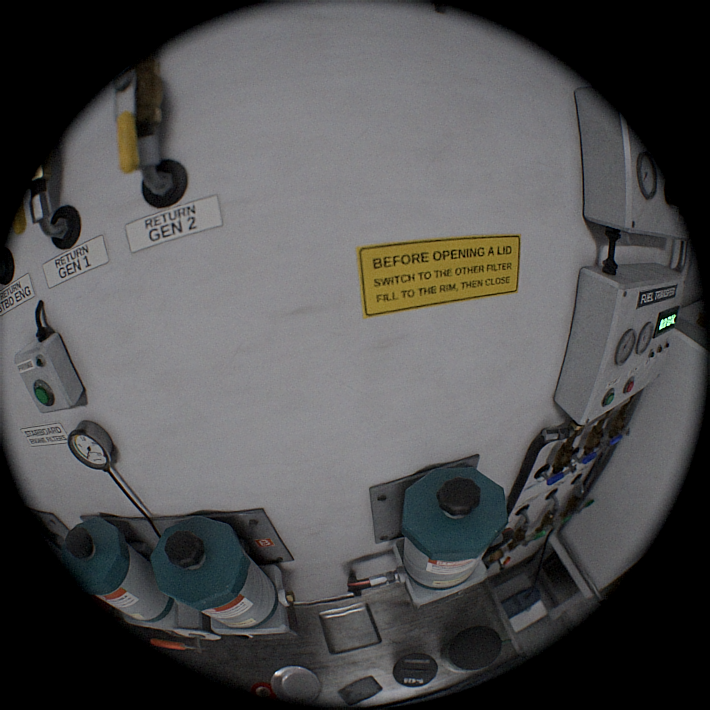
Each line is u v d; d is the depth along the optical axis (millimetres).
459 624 594
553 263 348
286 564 547
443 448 456
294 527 479
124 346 281
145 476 366
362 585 438
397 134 246
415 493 395
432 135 251
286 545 506
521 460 543
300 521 473
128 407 313
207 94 191
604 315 329
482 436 467
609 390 378
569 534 804
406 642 574
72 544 260
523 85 228
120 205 217
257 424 362
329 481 435
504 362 403
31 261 203
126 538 417
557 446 566
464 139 257
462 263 321
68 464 328
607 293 315
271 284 291
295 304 306
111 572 270
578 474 700
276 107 214
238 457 380
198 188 233
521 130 258
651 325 337
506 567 1046
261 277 286
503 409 450
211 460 374
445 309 344
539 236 326
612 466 634
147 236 238
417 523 353
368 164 257
